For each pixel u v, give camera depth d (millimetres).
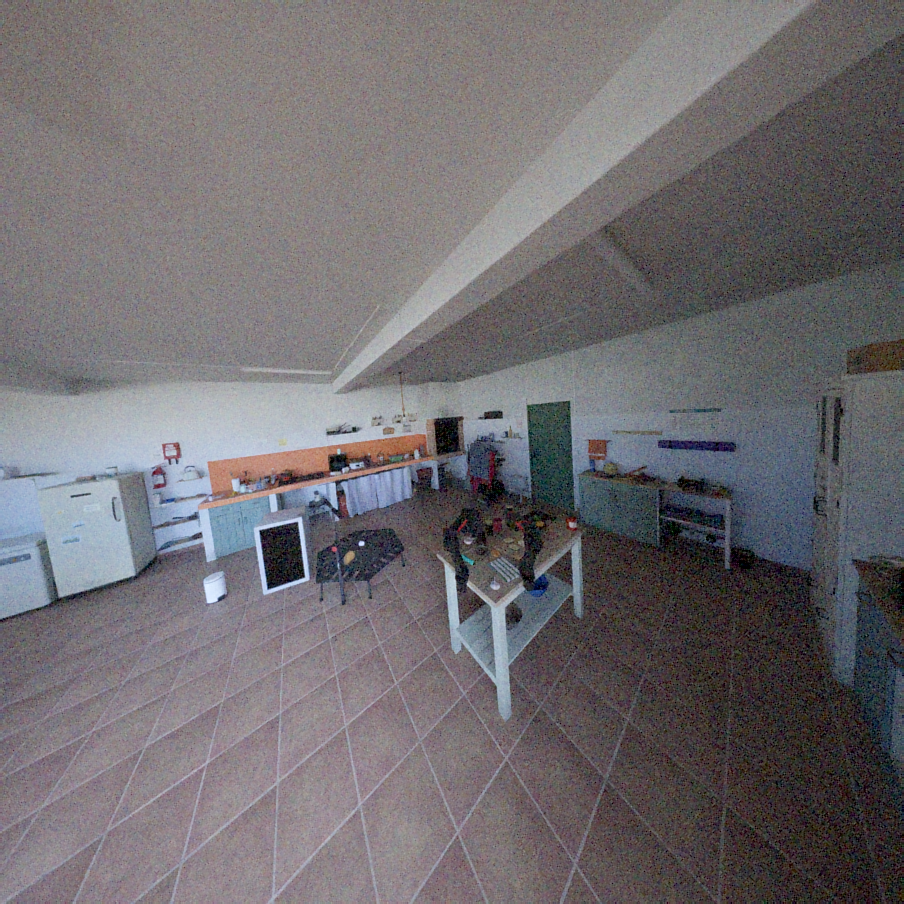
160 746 1379
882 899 815
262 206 921
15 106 600
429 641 1889
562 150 759
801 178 995
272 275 1337
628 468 3302
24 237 970
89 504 2797
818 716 1278
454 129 724
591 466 3573
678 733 1257
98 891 947
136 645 2076
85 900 931
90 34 504
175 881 955
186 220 954
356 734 1361
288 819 1084
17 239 976
